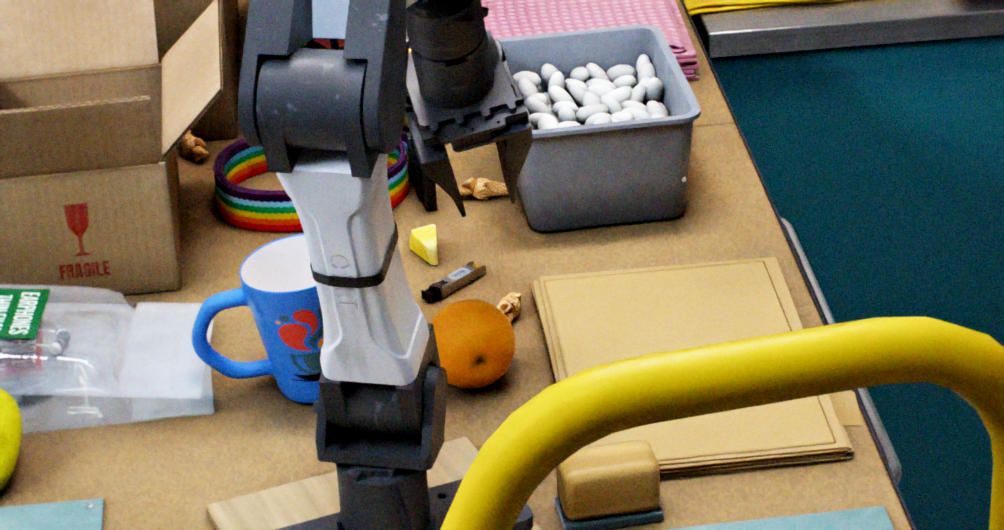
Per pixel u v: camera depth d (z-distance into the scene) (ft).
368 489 5.675
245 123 5.093
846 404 6.361
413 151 7.440
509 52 7.639
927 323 2.993
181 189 7.607
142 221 6.928
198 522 6.018
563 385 2.919
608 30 7.661
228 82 7.810
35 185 6.837
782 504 5.981
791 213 9.376
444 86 6.128
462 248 7.194
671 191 7.229
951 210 9.448
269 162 5.158
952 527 10.122
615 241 7.192
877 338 2.965
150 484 6.174
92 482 6.191
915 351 2.972
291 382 6.435
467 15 5.946
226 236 7.322
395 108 5.135
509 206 7.413
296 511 5.980
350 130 5.050
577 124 7.359
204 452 6.294
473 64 6.093
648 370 2.918
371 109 5.019
